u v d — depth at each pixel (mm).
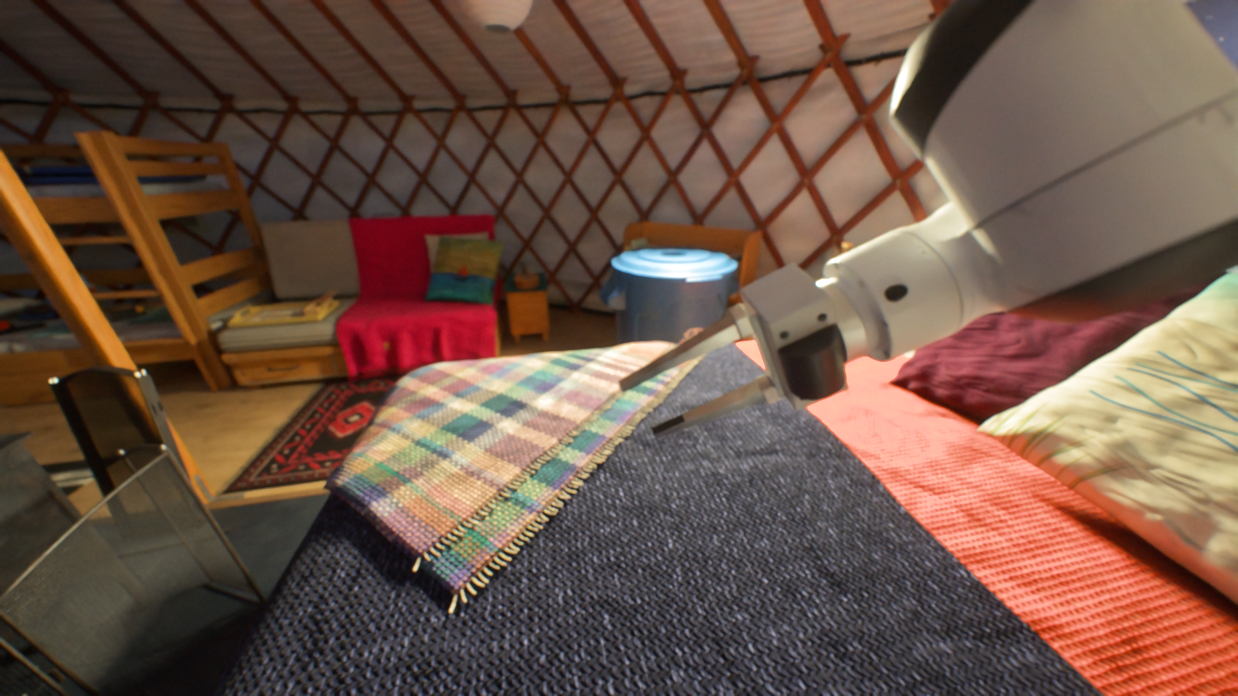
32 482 882
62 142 2547
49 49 2203
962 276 250
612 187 2699
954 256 251
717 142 2200
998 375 776
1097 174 170
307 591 501
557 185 2937
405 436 770
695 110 2220
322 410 2004
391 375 2334
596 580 507
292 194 3114
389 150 3068
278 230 2432
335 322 2137
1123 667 427
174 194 2001
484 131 2897
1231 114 152
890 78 1583
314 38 2334
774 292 286
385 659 427
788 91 1906
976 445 754
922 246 261
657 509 612
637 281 1679
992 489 652
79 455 1711
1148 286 174
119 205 1766
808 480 665
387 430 792
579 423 799
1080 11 165
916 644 436
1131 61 161
